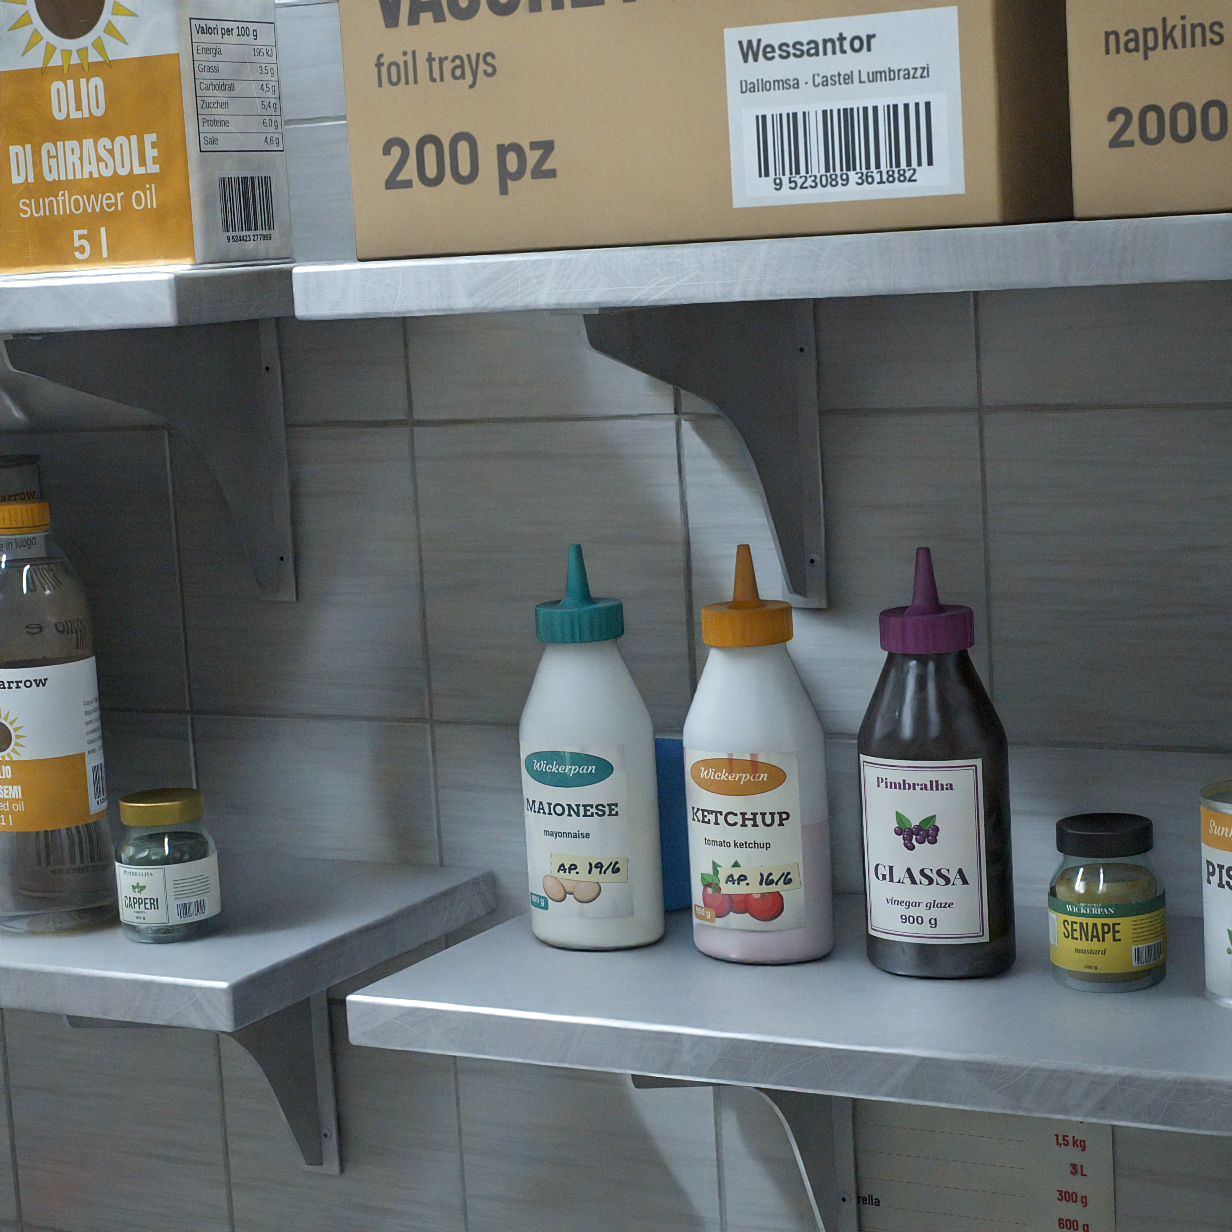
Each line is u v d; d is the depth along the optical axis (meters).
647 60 1.446
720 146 1.433
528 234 1.497
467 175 1.510
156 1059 2.078
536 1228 1.937
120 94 1.707
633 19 1.447
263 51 1.748
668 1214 1.883
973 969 1.553
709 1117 1.857
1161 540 1.649
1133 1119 1.383
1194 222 1.302
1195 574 1.642
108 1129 2.111
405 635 1.916
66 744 1.772
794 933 1.604
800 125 1.409
